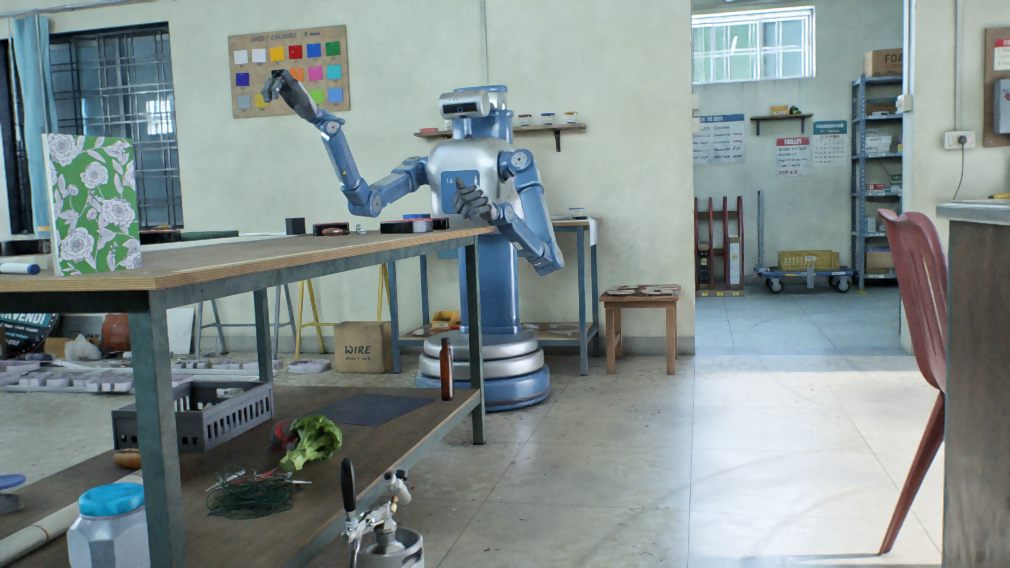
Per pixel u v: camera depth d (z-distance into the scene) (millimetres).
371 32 4838
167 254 1791
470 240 2915
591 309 4722
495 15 4660
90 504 1471
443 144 3567
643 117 4537
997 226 1157
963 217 1258
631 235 4623
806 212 7818
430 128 4711
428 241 2298
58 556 1643
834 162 7710
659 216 4577
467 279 2982
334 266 1832
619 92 4551
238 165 5129
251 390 2572
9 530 1790
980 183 4189
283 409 2809
